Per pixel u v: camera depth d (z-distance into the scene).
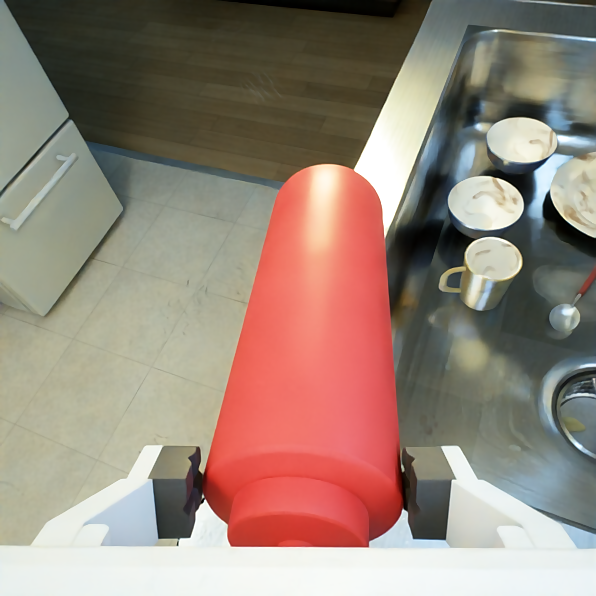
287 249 0.186
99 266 1.762
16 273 1.469
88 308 1.669
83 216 1.661
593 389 0.740
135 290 1.688
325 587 0.078
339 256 0.178
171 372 1.506
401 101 0.748
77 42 2.593
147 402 1.462
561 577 0.079
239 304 1.611
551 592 0.077
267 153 1.980
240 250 1.731
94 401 1.482
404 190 0.653
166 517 0.123
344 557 0.084
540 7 0.837
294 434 0.120
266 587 0.078
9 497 1.356
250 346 0.154
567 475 0.623
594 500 0.605
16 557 0.084
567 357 0.706
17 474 1.388
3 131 1.311
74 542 0.097
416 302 0.779
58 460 1.397
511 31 0.814
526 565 0.082
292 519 0.117
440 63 0.786
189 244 1.771
